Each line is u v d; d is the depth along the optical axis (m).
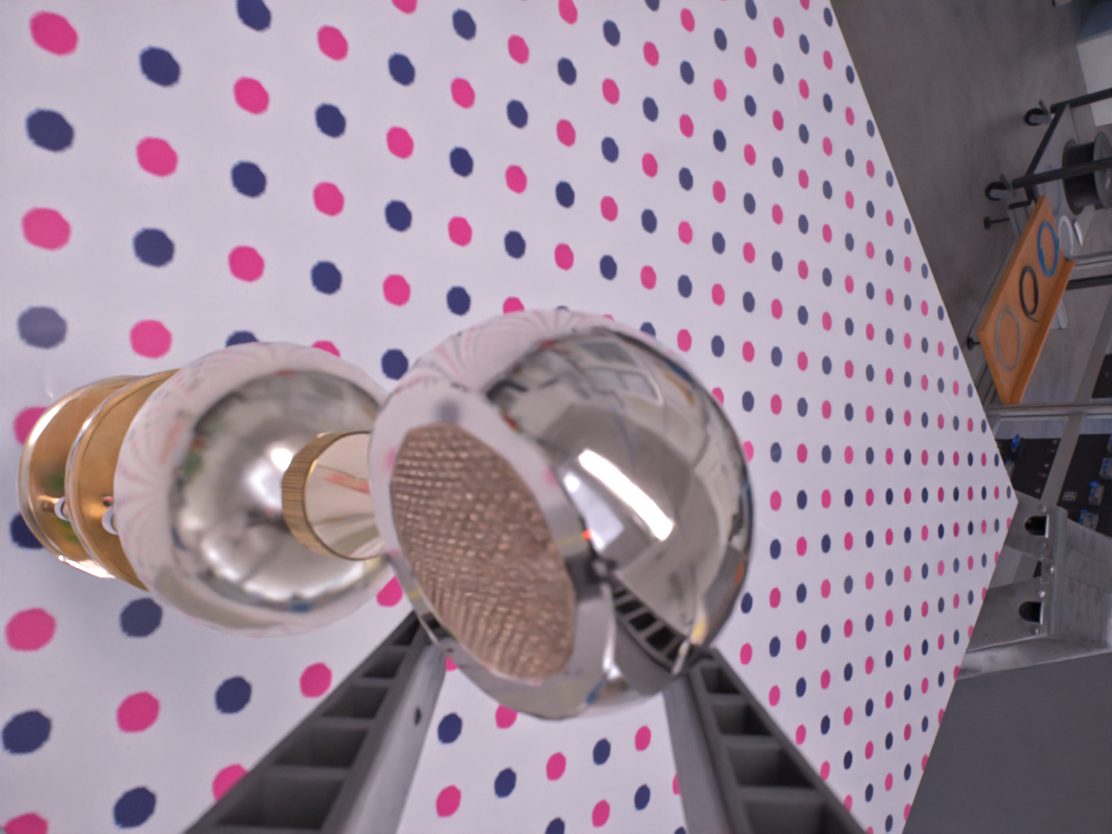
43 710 0.284
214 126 0.327
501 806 0.418
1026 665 1.612
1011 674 1.920
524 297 0.434
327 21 0.360
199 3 0.323
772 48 0.598
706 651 0.104
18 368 0.281
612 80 0.483
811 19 0.636
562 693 0.102
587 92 0.469
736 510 0.099
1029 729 1.803
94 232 0.297
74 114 0.293
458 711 0.401
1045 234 2.860
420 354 0.390
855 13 2.433
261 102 0.340
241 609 0.162
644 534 0.090
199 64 0.323
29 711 0.281
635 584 0.090
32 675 0.282
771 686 0.584
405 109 0.387
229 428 0.156
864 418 0.682
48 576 0.286
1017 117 3.335
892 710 0.707
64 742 0.288
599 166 0.474
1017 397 2.596
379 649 0.120
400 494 0.115
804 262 0.623
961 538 0.812
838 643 0.648
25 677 0.281
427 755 0.389
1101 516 2.130
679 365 0.105
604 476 0.089
